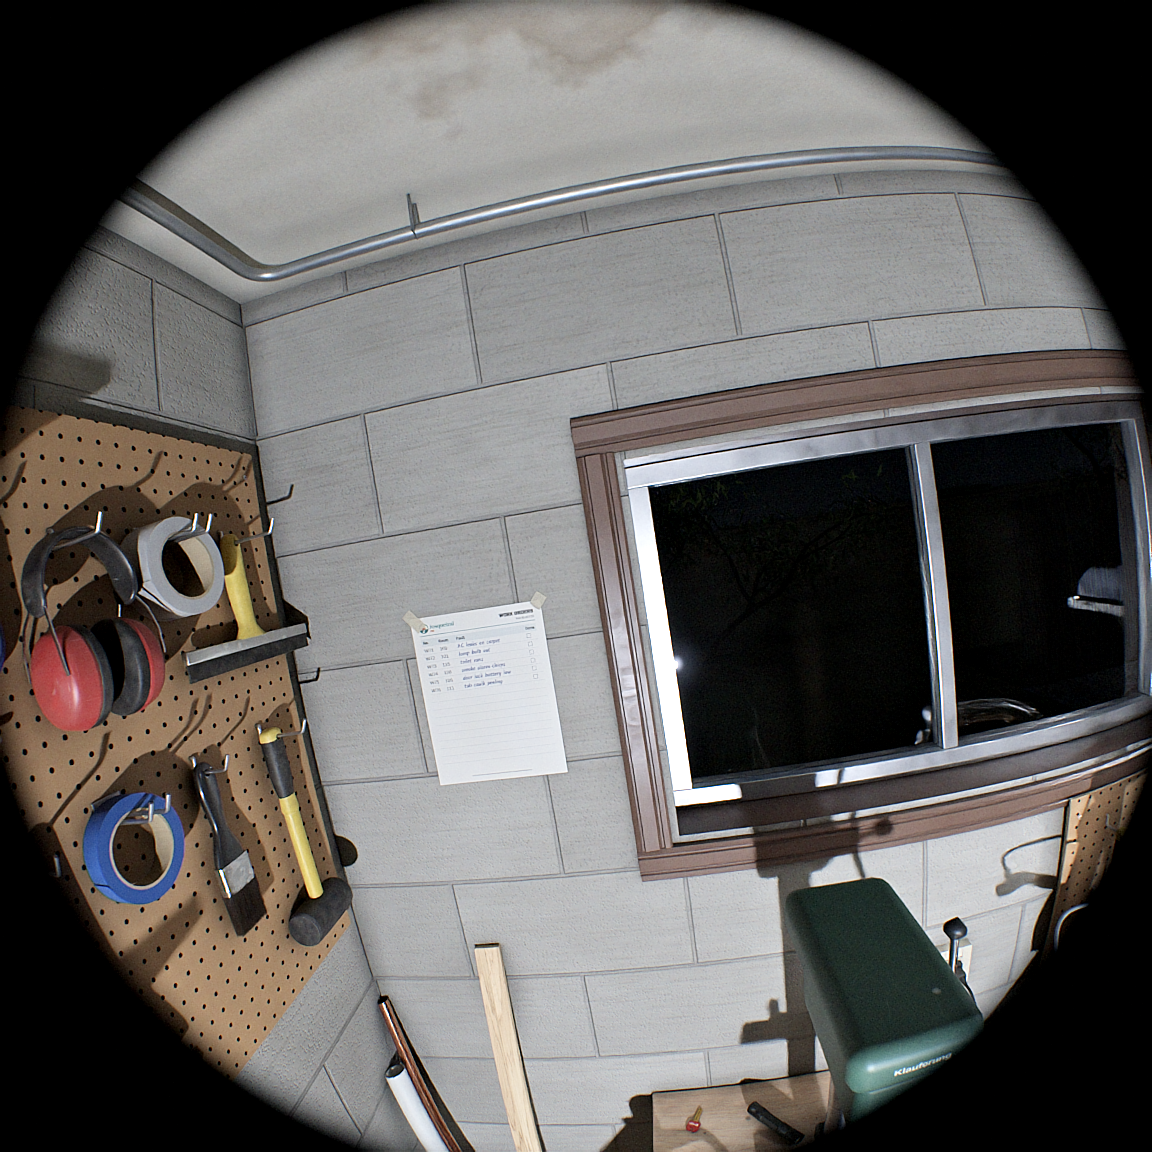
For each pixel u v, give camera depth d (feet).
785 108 1.874
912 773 2.812
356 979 2.784
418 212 2.278
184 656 1.903
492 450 2.627
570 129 1.910
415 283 2.596
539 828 2.763
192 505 2.144
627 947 2.773
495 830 2.789
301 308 2.665
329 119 1.615
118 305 1.856
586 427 2.521
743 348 2.469
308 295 2.656
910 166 2.270
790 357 2.450
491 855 2.804
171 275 2.170
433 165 1.988
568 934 2.800
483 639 2.706
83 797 1.438
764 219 2.404
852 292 2.393
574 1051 2.867
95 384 1.749
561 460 2.597
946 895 2.577
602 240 2.490
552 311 2.543
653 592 2.875
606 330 2.525
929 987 1.288
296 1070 2.094
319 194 2.007
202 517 2.196
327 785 2.869
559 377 2.566
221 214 1.953
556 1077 2.897
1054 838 2.490
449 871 2.837
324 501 2.735
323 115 1.587
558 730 2.705
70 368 1.625
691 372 2.502
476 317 2.581
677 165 2.215
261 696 2.416
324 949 2.475
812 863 2.635
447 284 2.581
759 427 2.481
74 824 1.376
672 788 2.675
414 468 2.673
